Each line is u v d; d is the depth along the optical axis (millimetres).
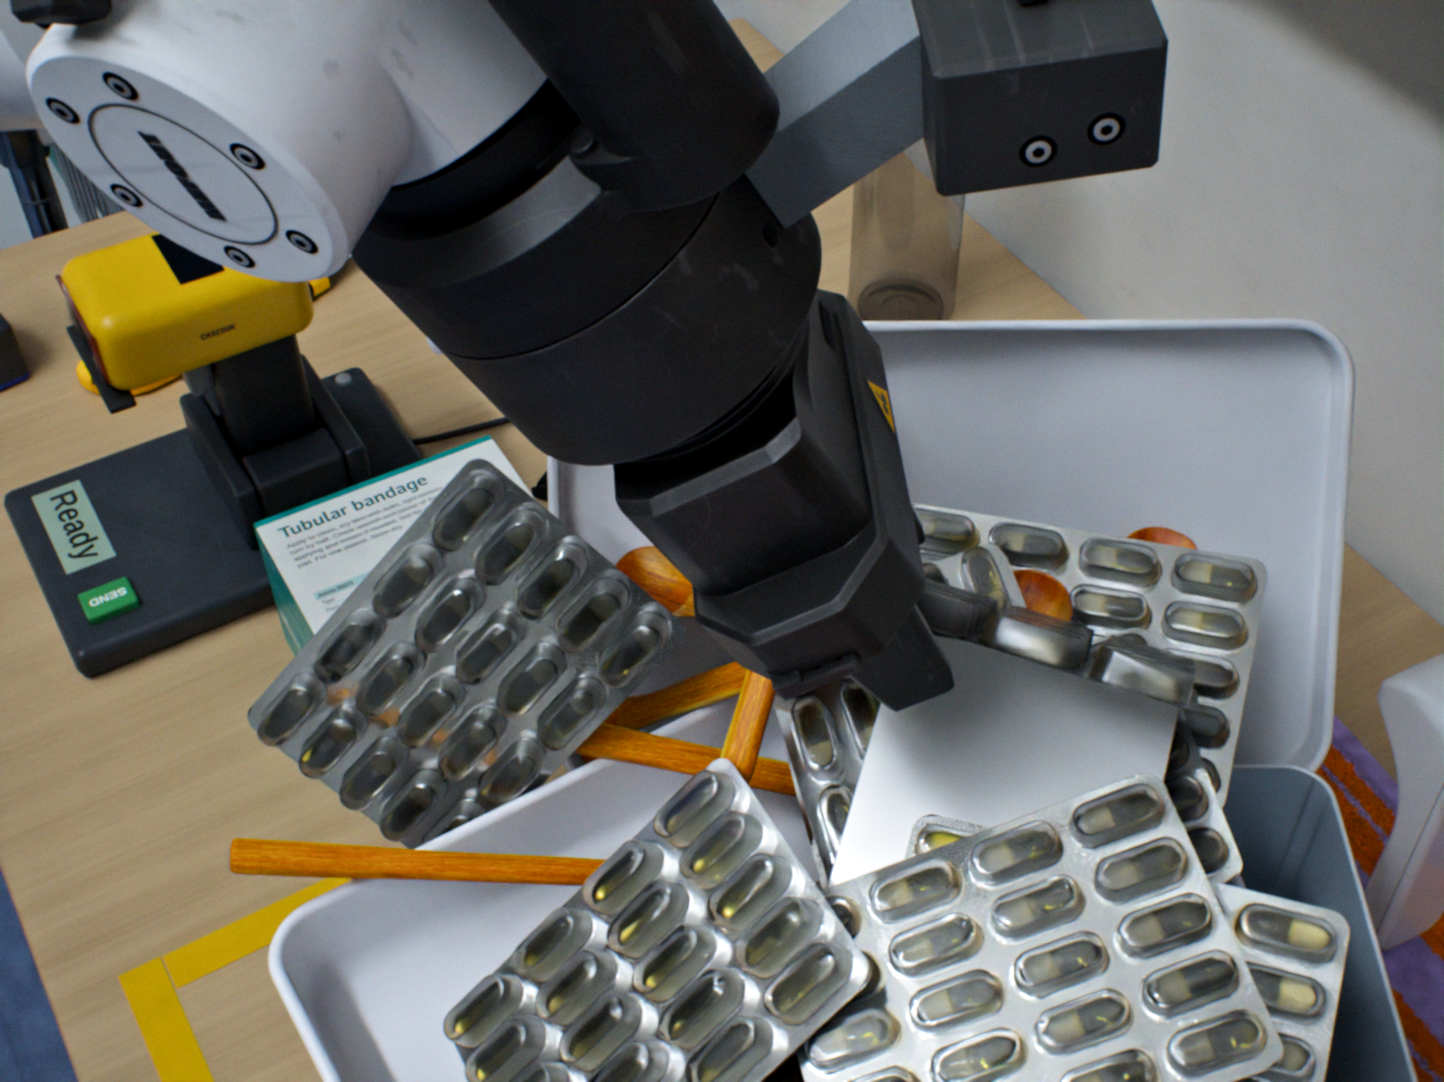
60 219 1269
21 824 857
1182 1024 504
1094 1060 505
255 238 346
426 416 1052
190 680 916
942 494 666
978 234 1168
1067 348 655
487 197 369
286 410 940
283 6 316
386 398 1063
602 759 608
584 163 360
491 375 402
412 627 589
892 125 385
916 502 667
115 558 948
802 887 529
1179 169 998
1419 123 837
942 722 567
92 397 1066
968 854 537
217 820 857
